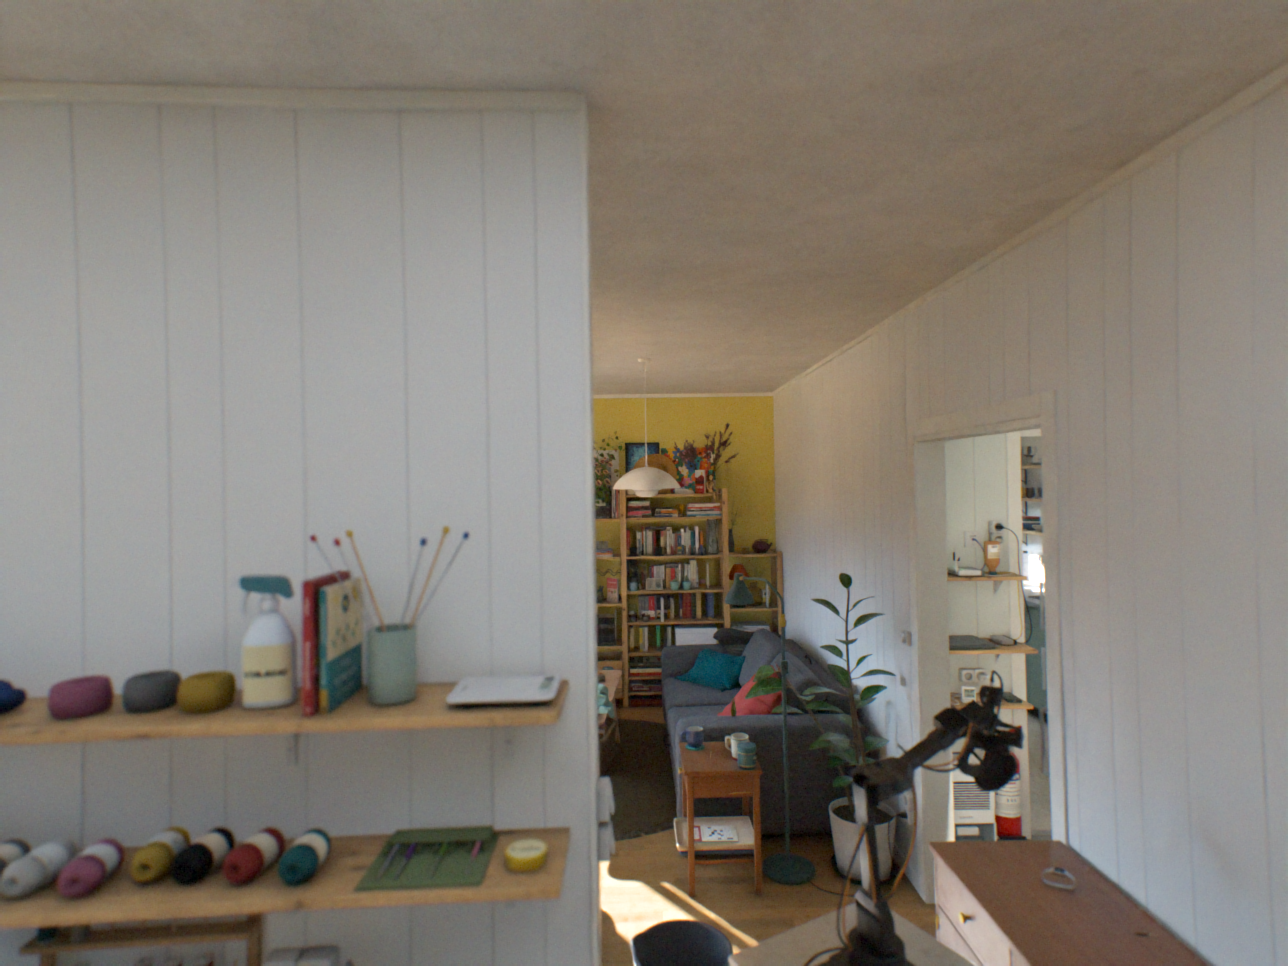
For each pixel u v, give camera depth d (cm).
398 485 145.6
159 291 144.6
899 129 163.5
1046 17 126.2
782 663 348.3
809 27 126.6
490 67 136.8
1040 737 229.4
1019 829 366.0
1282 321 145.6
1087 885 195.8
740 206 206.2
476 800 145.9
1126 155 180.8
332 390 145.4
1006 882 196.9
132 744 144.3
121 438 144.3
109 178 144.4
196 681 129.1
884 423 363.5
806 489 525.5
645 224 219.0
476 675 145.9
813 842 377.0
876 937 163.5
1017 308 239.7
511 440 146.2
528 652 146.2
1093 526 202.6
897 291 303.0
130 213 144.5
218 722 124.4
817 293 303.3
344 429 145.4
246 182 145.1
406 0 118.4
